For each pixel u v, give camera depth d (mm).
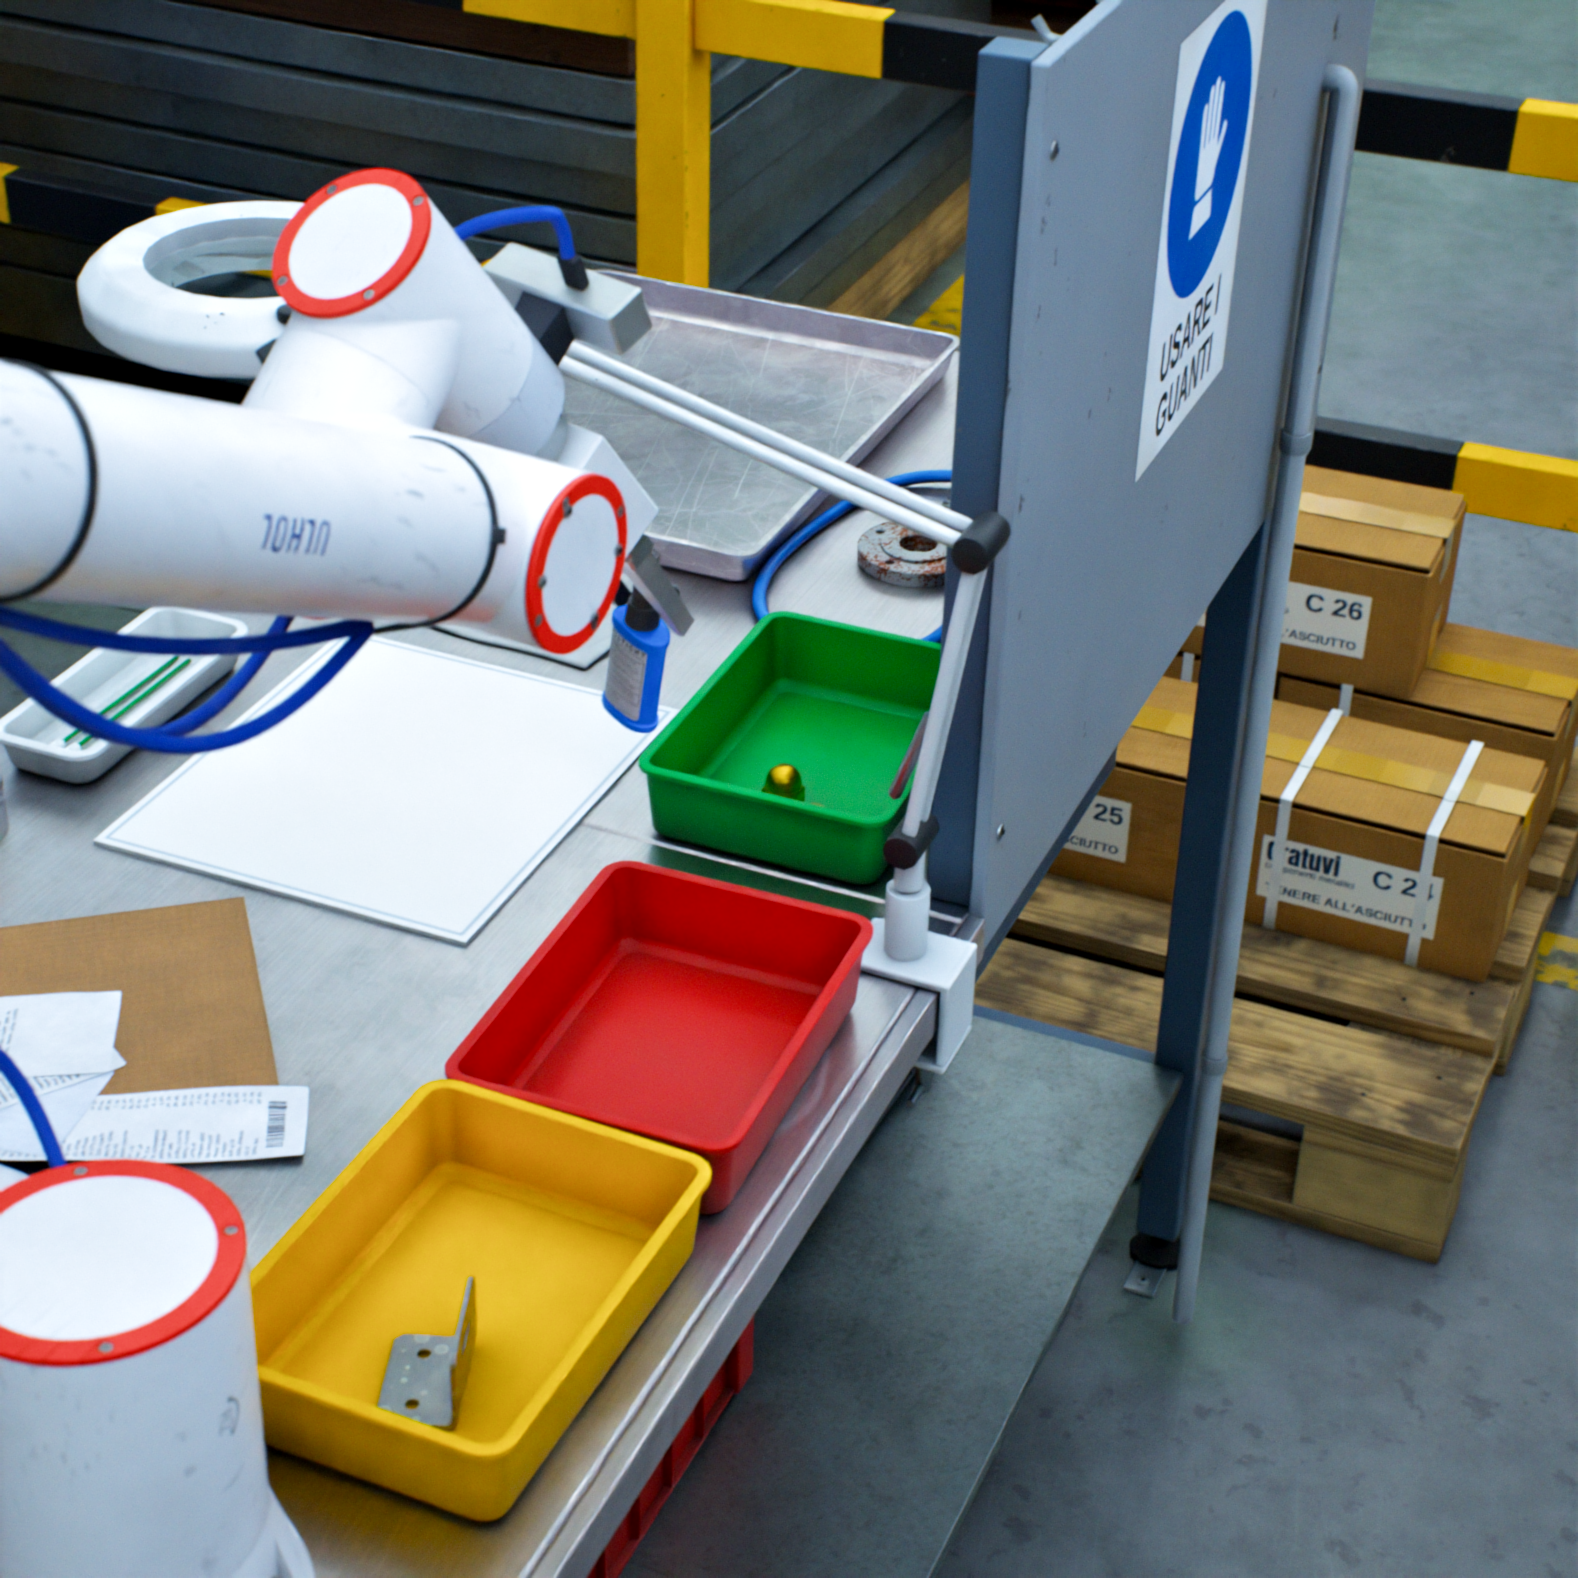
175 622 1968
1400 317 4810
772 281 4268
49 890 1725
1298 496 2231
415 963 1668
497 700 1922
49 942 1672
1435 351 4691
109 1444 1091
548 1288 1430
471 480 1159
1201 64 1728
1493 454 3290
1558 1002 3165
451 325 1285
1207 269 1868
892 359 2422
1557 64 5948
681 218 3529
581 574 1226
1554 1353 2694
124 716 1894
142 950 1666
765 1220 1483
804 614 1926
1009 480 1569
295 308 1268
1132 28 1572
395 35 3785
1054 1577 2445
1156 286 1754
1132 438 1790
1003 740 1670
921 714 1915
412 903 1715
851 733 1896
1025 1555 2464
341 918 1706
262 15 3867
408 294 1260
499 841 1775
